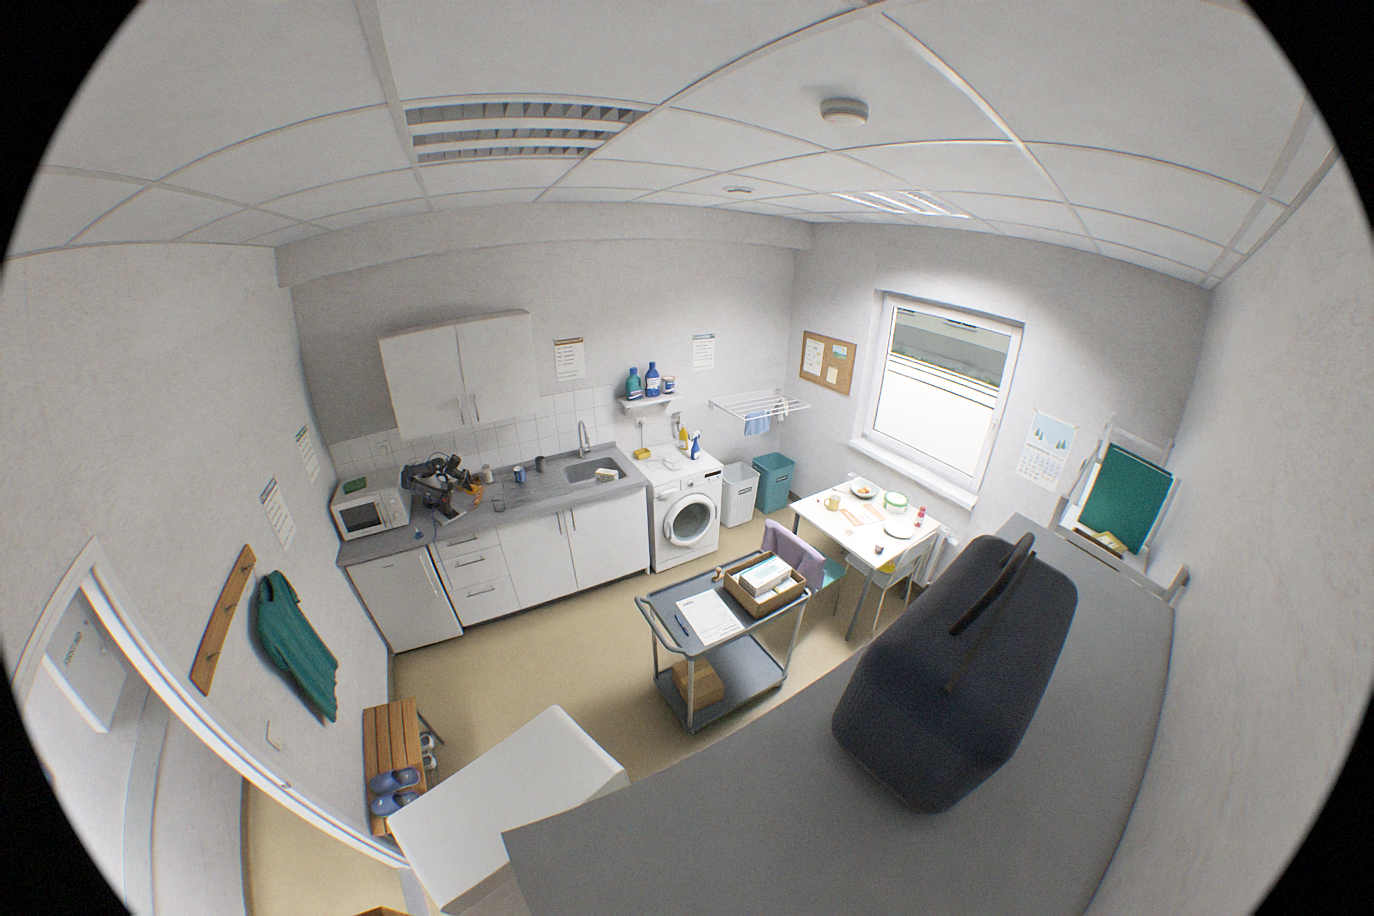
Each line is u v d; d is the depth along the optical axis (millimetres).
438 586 2292
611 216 2326
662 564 3253
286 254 1393
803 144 1007
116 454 353
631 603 2977
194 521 691
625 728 2076
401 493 2194
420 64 384
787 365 3871
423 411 2106
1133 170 421
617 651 2577
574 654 2530
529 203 2043
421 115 589
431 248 1867
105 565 262
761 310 3464
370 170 830
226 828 657
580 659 2498
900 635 350
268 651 875
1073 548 708
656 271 2843
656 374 3056
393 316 2047
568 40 425
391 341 1856
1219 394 602
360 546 1994
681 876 284
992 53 310
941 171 1000
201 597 643
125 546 353
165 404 584
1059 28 184
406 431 2090
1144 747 277
